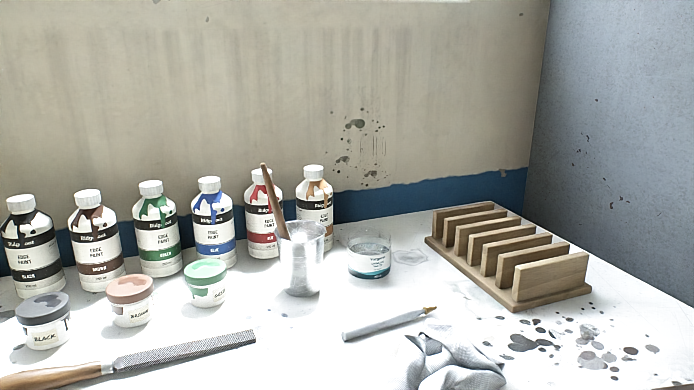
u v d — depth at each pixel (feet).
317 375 1.765
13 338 1.964
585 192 2.990
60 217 2.548
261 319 2.089
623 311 2.151
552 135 3.181
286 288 2.262
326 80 2.843
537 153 3.329
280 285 2.353
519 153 3.563
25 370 1.663
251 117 2.750
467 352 1.715
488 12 3.094
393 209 3.310
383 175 3.194
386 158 3.161
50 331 1.876
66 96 2.381
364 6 2.785
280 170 2.917
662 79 2.449
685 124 2.371
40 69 2.306
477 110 3.304
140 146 2.581
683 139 2.389
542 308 2.172
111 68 2.414
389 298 2.246
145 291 2.012
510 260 2.209
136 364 1.764
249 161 2.828
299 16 2.669
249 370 1.789
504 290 2.239
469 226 2.514
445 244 2.641
